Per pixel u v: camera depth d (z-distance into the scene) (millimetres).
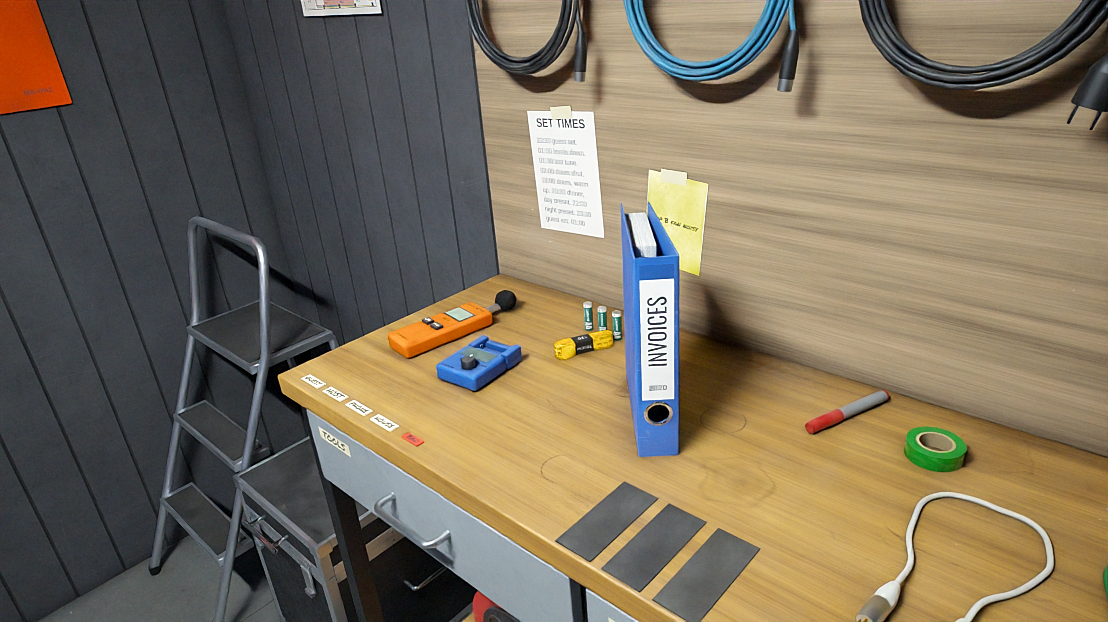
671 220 1088
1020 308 802
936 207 823
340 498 1207
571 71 1115
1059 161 727
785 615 637
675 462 844
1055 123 718
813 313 982
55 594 1872
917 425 876
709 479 812
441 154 1439
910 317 891
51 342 1725
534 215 1295
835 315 960
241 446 1735
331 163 1748
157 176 1812
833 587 661
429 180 1499
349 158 1683
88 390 1813
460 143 1386
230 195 1962
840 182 889
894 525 727
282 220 2055
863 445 848
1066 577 653
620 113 1080
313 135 1758
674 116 1018
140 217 1806
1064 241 749
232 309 2044
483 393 1017
